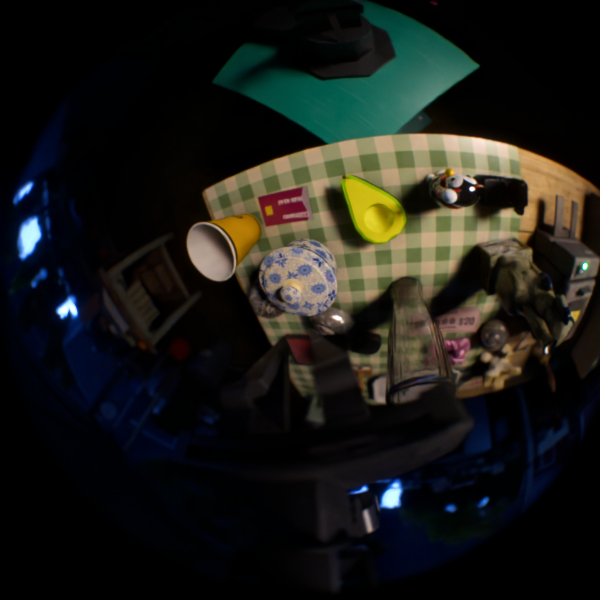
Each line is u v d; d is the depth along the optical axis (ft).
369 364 1.510
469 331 1.031
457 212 0.733
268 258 0.851
